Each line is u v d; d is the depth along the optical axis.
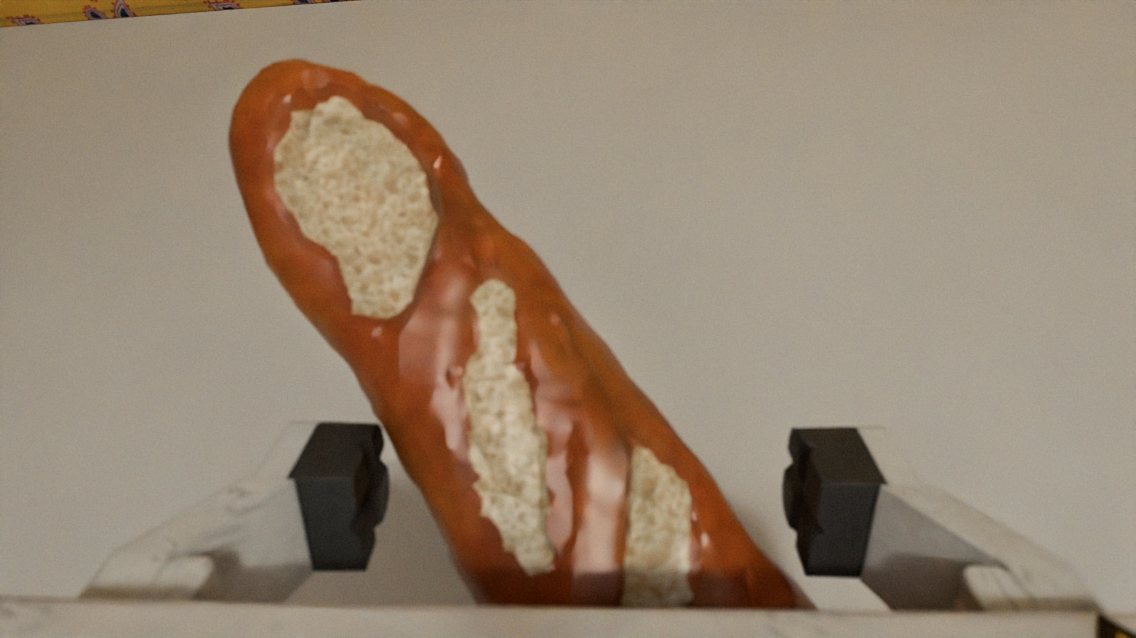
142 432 0.421
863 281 0.414
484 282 0.121
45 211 0.541
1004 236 0.418
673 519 0.113
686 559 0.112
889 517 0.108
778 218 0.447
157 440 0.417
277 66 0.131
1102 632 0.073
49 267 0.508
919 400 0.370
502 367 0.117
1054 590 0.088
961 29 0.519
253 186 0.125
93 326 0.472
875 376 0.380
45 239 0.524
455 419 0.114
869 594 0.323
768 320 0.408
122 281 0.491
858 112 0.487
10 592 0.377
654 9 0.579
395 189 0.127
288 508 0.110
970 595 0.089
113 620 0.076
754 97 0.508
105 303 0.481
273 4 0.656
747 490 0.356
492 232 0.125
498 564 0.111
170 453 0.411
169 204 0.527
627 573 0.109
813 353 0.393
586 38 0.570
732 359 0.397
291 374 0.430
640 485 0.113
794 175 0.464
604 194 0.476
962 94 0.484
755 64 0.527
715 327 0.410
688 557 0.112
